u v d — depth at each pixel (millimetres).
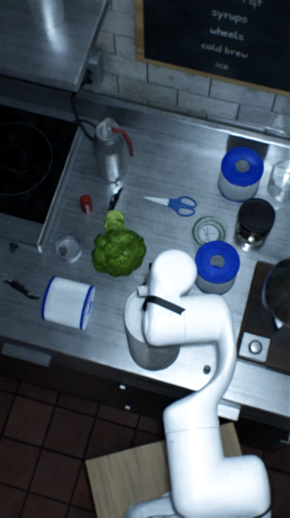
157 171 1904
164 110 1859
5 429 2571
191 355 1738
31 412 2590
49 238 1844
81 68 1368
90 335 1757
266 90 1627
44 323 1769
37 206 1802
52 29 1397
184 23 1492
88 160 1917
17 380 2629
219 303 1133
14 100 1982
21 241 1778
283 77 1566
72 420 2578
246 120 1795
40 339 1756
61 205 1875
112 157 1765
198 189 1885
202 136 1877
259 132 1829
